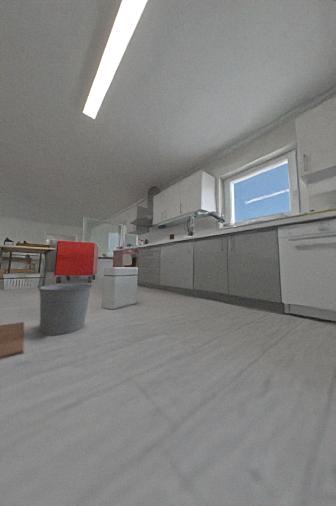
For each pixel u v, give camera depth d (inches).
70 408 15.08
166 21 42.72
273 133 72.92
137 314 44.84
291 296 43.73
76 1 39.67
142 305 55.25
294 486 9.88
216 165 95.01
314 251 41.00
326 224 39.77
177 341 28.90
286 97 61.36
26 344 27.13
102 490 9.60
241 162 83.32
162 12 41.22
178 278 76.91
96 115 69.67
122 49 47.18
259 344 28.15
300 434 12.98
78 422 13.75
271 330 34.54
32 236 235.47
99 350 25.50
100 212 195.99
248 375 20.01
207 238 66.38
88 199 158.01
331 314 39.80
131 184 128.03
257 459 11.25
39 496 9.32
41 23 43.35
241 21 42.56
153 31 44.57
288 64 51.42
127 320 39.77
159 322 38.63
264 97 61.46
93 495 9.40
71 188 135.90
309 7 40.14
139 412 14.76
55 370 20.51
